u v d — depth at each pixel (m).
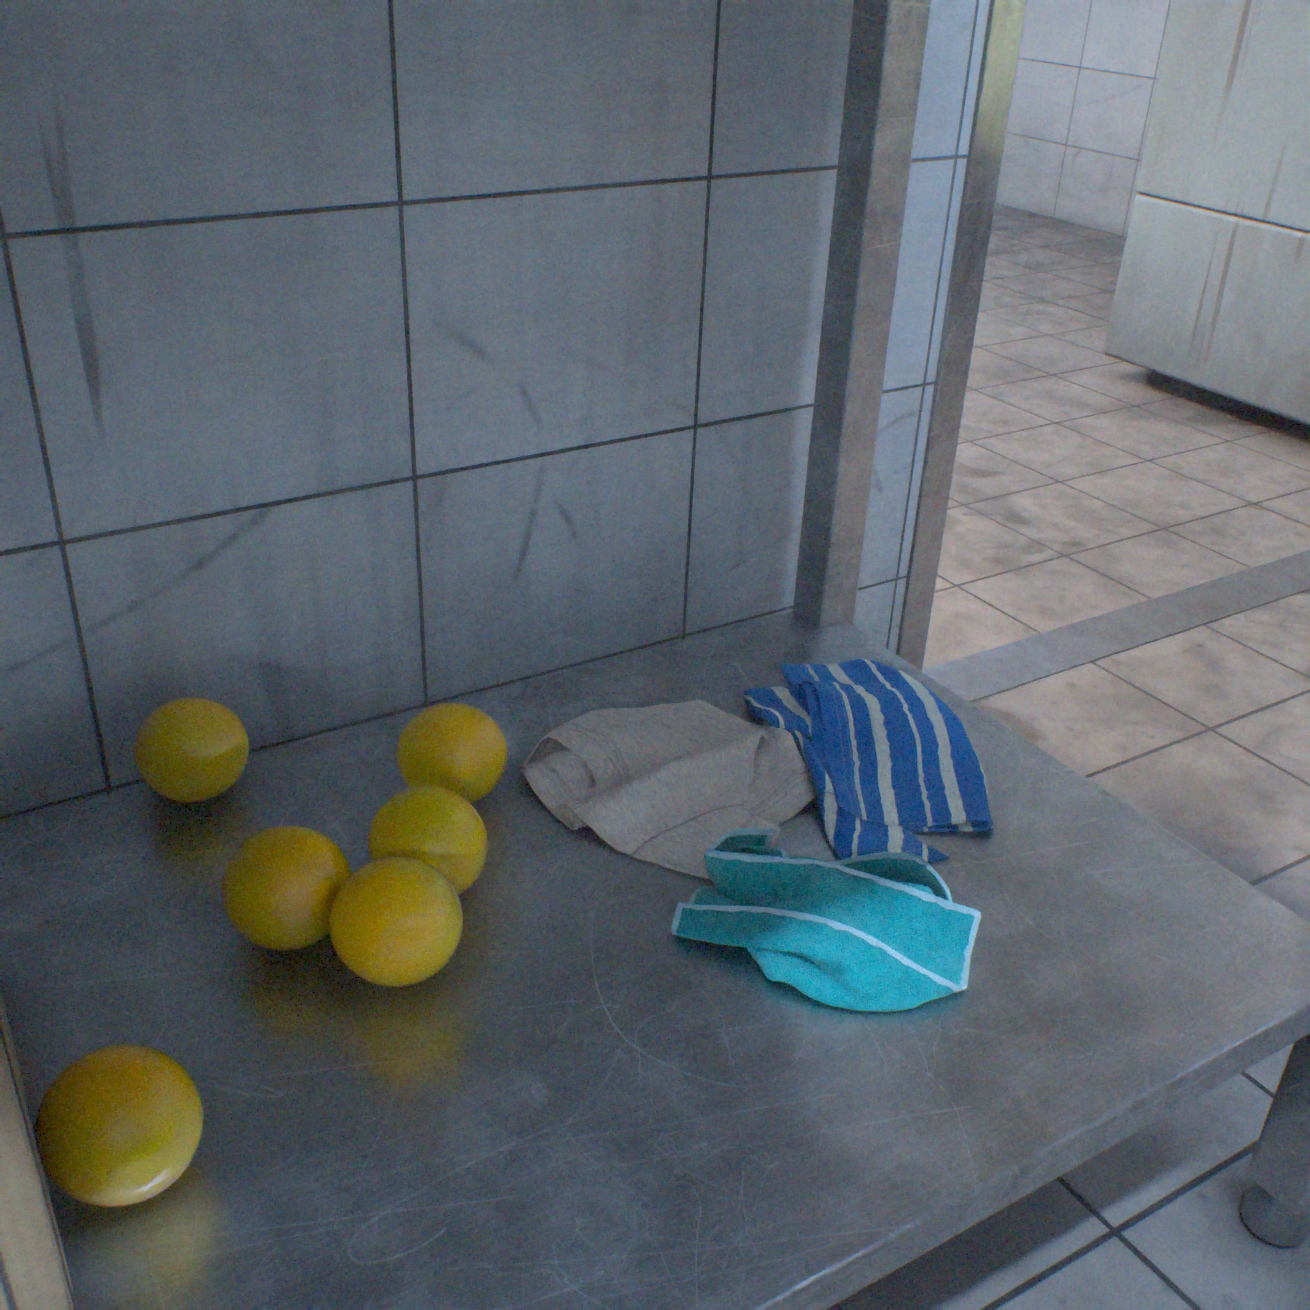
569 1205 0.667
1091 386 2.564
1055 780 1.003
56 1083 0.640
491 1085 0.732
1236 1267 0.913
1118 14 3.569
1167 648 1.670
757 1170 0.689
